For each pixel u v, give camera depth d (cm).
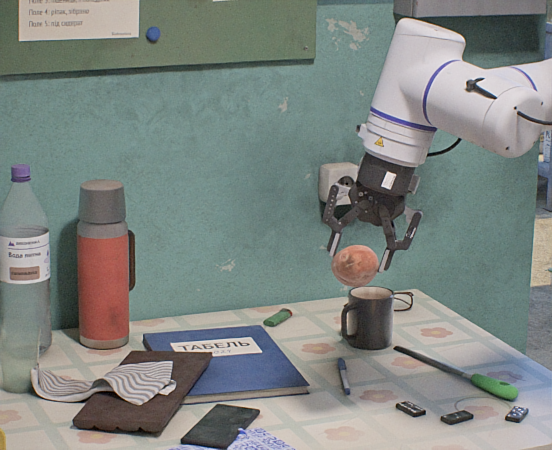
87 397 227.0
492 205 291.5
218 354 245.6
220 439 212.7
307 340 257.9
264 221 272.8
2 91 247.3
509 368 245.6
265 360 243.2
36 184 253.9
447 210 287.7
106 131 256.4
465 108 193.7
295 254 277.1
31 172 253.0
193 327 263.5
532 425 221.8
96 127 255.5
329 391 234.7
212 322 266.4
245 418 220.6
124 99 256.2
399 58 201.9
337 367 245.2
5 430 216.7
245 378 235.1
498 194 291.4
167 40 254.9
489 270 295.3
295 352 251.8
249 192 270.1
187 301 270.9
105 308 249.1
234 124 265.4
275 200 272.5
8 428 217.4
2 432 200.0
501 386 231.8
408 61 201.1
